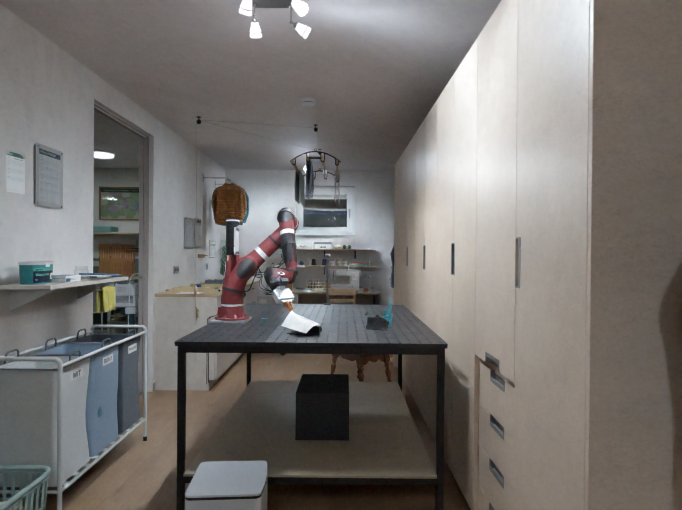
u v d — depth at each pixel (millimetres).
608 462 1235
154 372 4551
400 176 5045
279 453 2592
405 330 2721
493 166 2015
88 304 3344
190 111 4322
